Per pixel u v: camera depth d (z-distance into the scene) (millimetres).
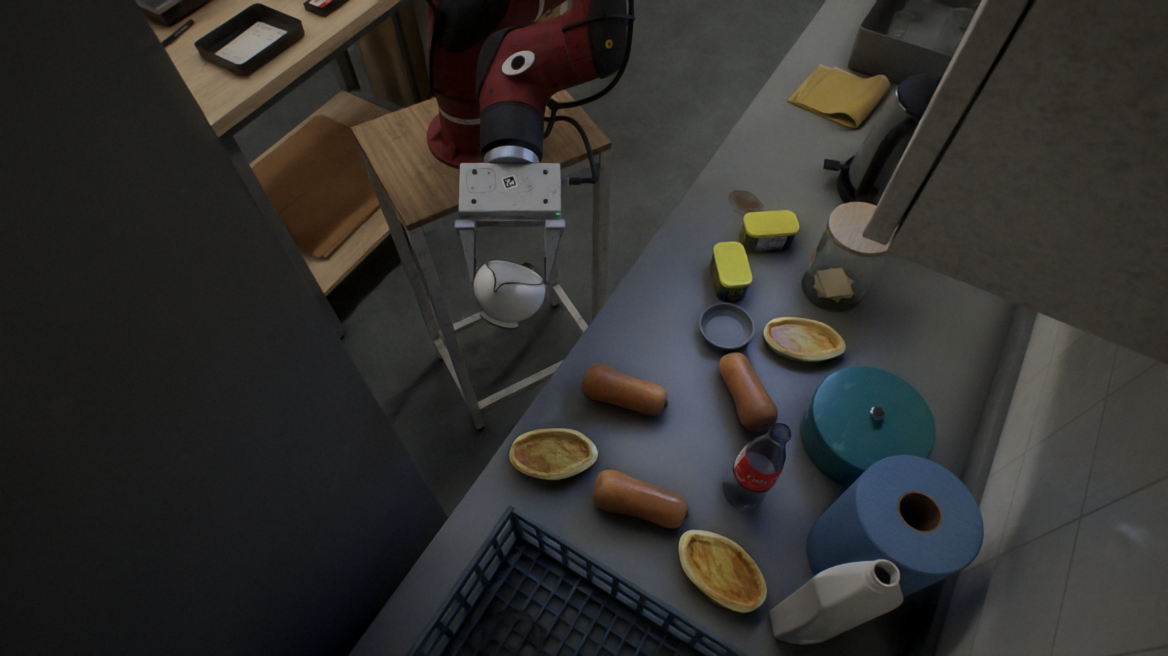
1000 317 1097
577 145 1303
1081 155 354
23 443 396
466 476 1903
